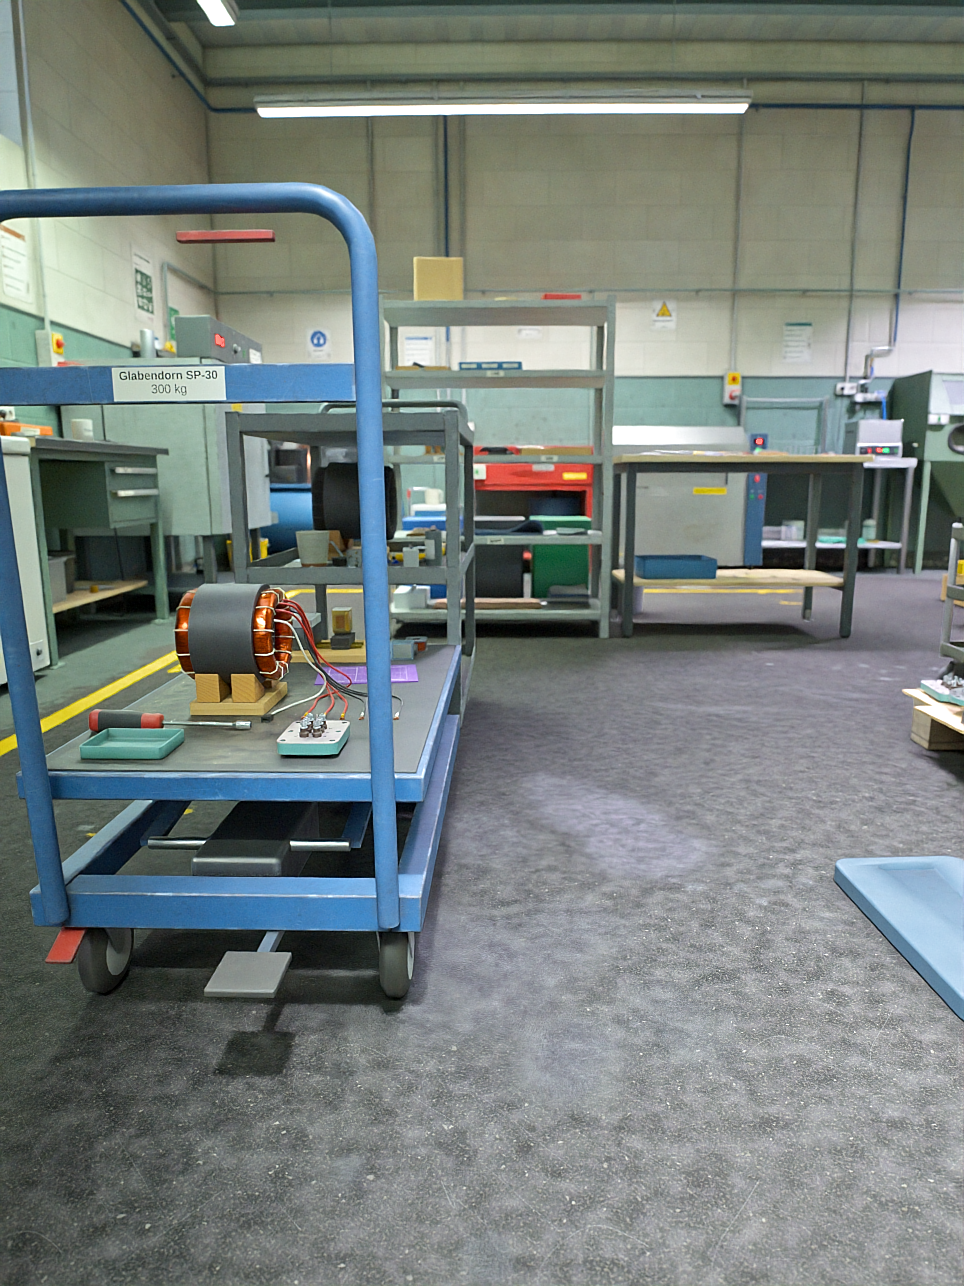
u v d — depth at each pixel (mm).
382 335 3472
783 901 1402
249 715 1268
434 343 6518
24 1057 1018
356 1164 861
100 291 4635
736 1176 843
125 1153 872
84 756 1066
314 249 6394
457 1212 803
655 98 5012
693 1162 862
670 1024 1085
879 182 6229
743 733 2333
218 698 1263
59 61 4158
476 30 5932
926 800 1839
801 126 6162
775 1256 753
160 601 4183
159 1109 935
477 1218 796
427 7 5209
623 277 6398
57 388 877
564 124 6189
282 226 6364
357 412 876
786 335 6459
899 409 6418
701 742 2255
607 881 1477
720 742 2254
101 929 1119
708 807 1808
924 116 6131
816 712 2540
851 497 3614
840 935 1295
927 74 6012
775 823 1722
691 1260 750
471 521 2570
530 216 6322
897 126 6149
